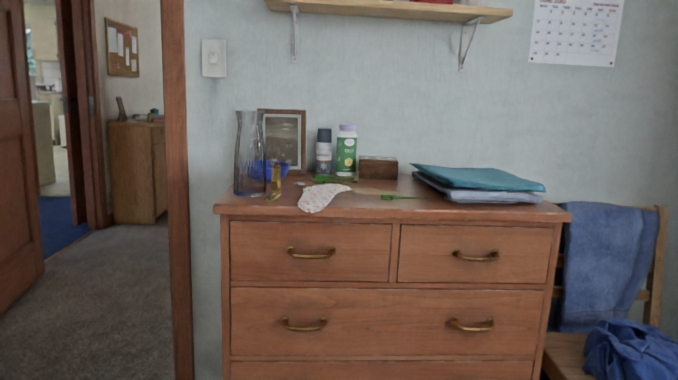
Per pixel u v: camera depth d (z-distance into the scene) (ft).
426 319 3.591
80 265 9.156
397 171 4.399
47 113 15.586
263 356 3.560
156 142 11.745
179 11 4.332
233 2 4.400
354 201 3.496
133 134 11.451
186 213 4.746
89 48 10.495
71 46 10.882
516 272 3.565
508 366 3.738
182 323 4.999
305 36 4.516
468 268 3.526
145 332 6.840
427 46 4.624
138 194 11.776
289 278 3.433
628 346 3.732
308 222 3.359
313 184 4.040
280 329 3.516
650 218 4.410
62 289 8.085
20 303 7.513
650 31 4.762
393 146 4.814
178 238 4.795
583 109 4.885
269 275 3.416
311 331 3.388
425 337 3.624
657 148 5.042
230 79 4.548
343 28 4.527
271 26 4.472
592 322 4.550
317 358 3.599
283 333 3.525
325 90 4.640
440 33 4.607
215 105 4.590
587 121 4.916
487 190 3.594
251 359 3.558
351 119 4.722
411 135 4.804
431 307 3.573
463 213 3.373
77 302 7.645
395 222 3.410
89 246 10.211
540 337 3.711
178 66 4.435
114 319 7.165
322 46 4.548
